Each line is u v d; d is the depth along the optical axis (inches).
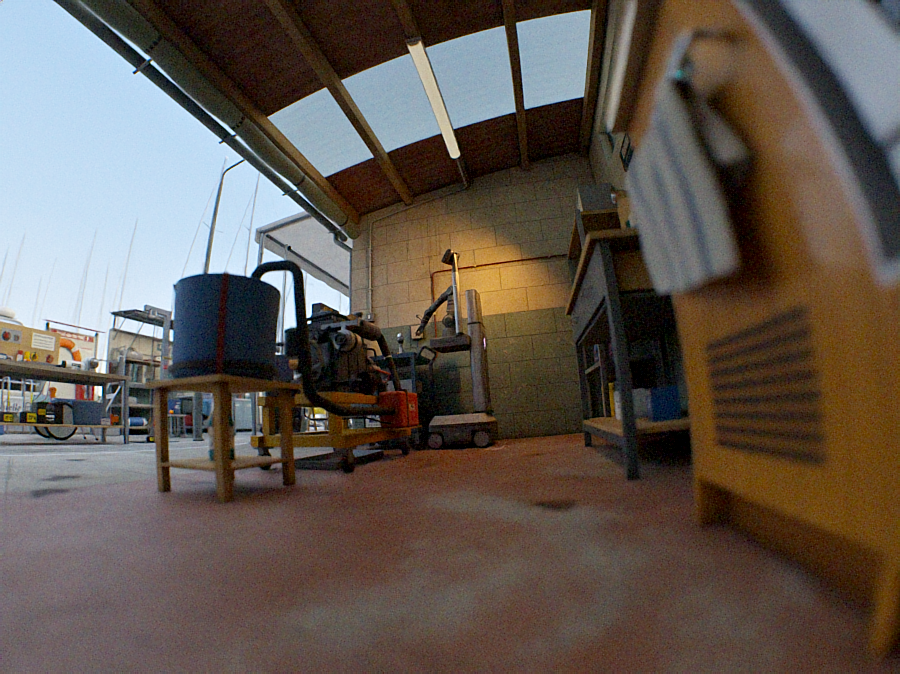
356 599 17.61
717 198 13.22
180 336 44.19
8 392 129.86
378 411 74.78
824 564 10.89
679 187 15.10
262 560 22.47
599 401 118.78
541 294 128.41
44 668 6.06
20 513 21.17
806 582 11.19
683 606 13.09
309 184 108.31
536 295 128.74
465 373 130.08
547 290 128.15
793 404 12.20
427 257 139.96
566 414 120.56
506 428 124.19
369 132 102.64
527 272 130.67
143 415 241.90
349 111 90.62
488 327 130.76
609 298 45.14
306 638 13.32
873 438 7.50
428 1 65.86
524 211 134.41
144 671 8.46
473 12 70.87
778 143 10.44
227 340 45.50
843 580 9.38
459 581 19.81
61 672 6.36
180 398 219.67
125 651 9.22
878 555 7.74
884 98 5.32
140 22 40.16
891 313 6.65
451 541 27.23
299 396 68.10
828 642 7.06
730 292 17.05
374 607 16.75
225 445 41.27
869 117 6.21
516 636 13.45
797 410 11.91
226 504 38.66
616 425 53.03
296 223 169.62
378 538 28.55
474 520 32.67
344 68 80.43
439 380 131.71
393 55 79.65
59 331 172.57
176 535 25.45
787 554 13.98
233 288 46.70
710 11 11.16
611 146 108.59
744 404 16.49
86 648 8.36
